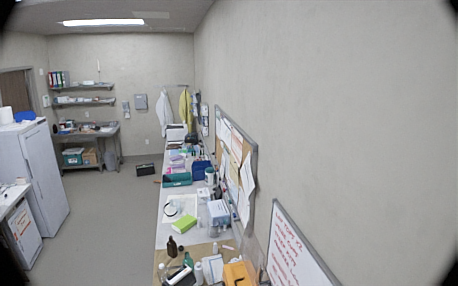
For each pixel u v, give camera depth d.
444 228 0.305
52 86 3.830
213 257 1.499
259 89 1.086
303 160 0.735
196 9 2.469
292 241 0.804
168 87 4.651
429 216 0.335
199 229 1.781
